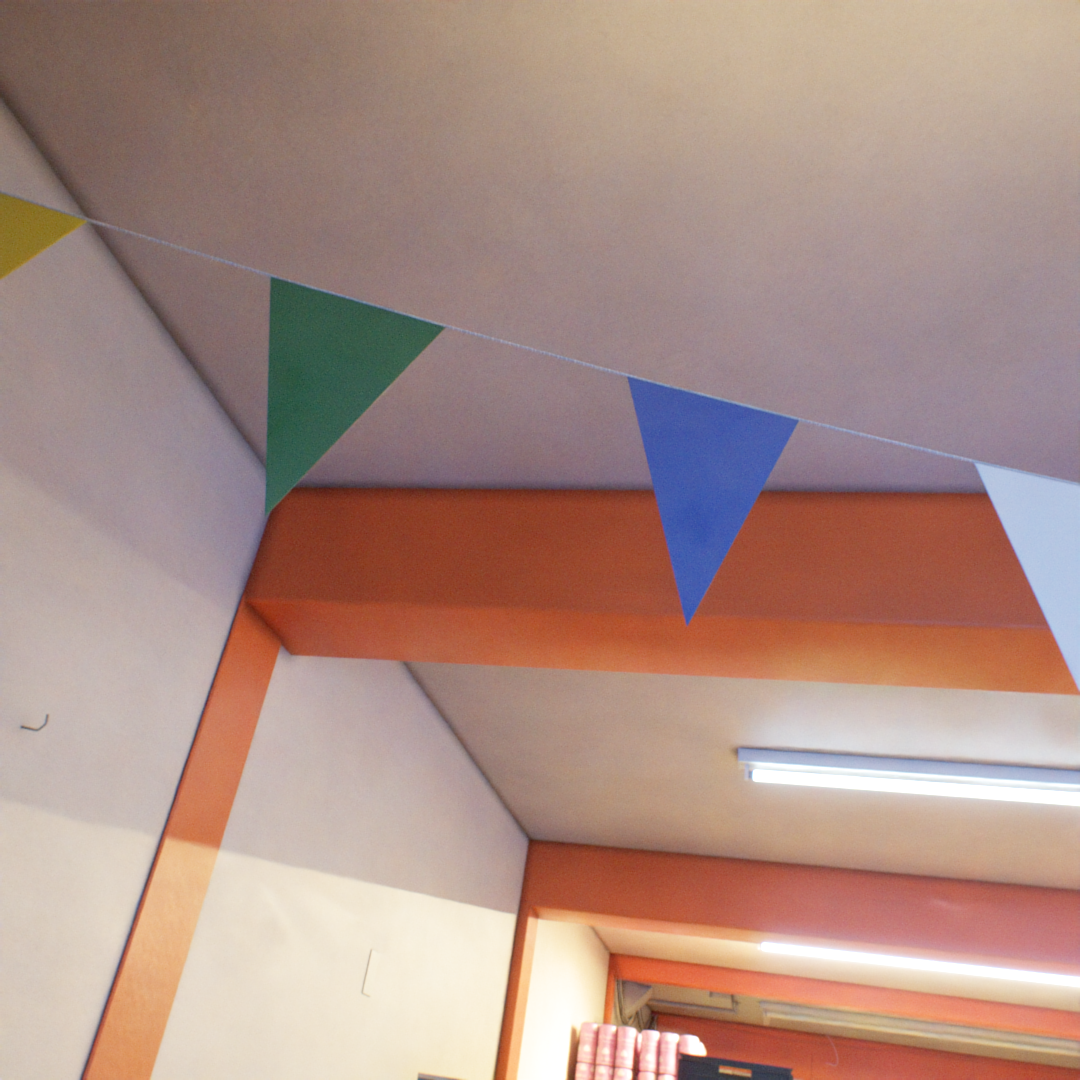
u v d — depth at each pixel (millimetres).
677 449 756
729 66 1267
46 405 1567
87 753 1675
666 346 1716
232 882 2125
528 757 3641
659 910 4343
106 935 1730
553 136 1391
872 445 1864
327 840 2566
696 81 1291
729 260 1536
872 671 2004
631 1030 5554
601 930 6228
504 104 1359
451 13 1258
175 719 1915
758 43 1236
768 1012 7711
